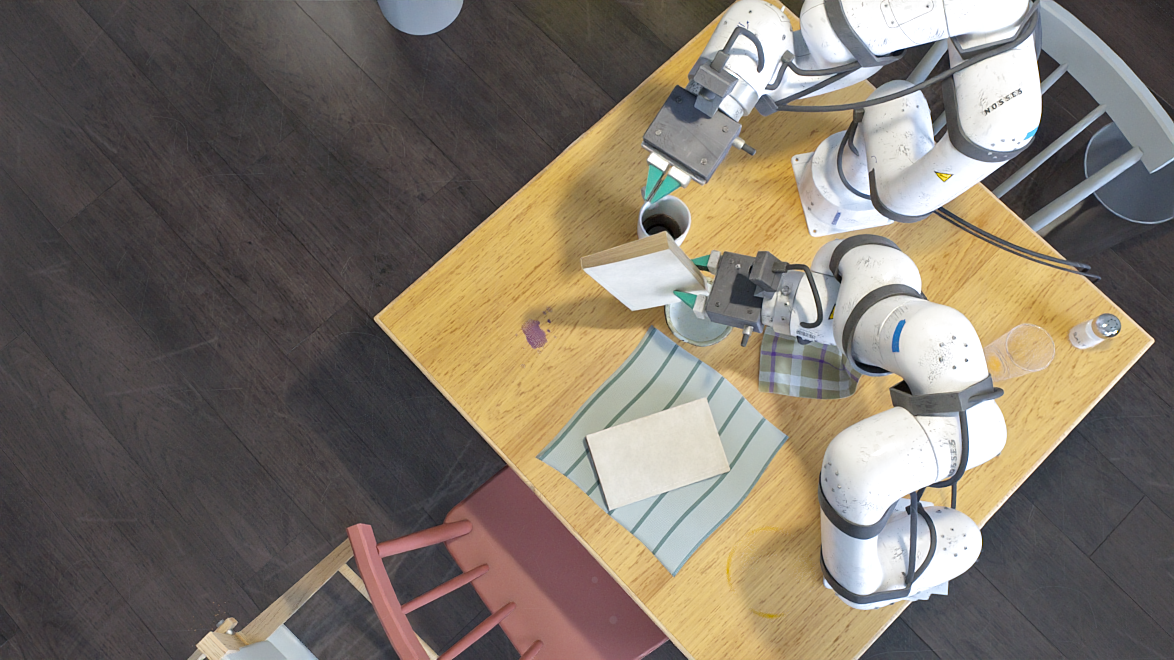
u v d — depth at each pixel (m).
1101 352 1.362
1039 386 1.350
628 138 1.431
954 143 0.973
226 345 2.107
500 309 1.368
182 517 2.021
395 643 1.157
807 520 1.304
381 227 2.174
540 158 2.216
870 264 0.996
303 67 2.263
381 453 2.056
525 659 1.436
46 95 2.240
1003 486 1.317
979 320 1.371
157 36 2.278
